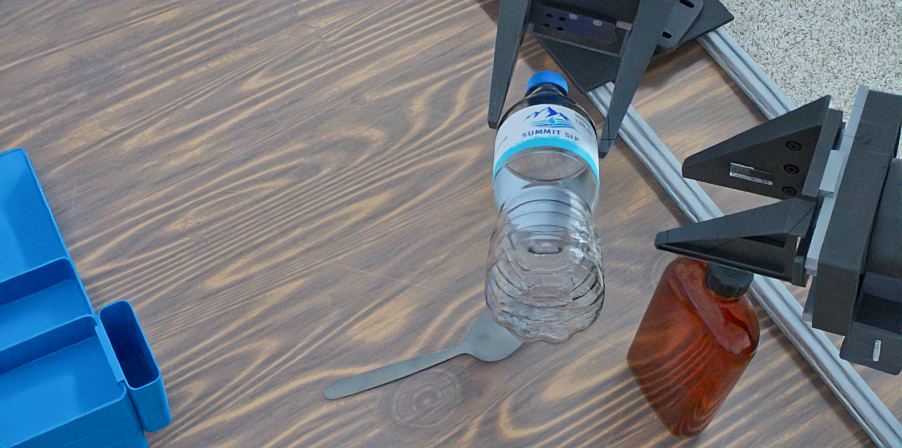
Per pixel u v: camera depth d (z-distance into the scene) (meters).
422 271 1.096
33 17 1.214
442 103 1.191
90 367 0.942
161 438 1.002
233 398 1.024
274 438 1.008
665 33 1.210
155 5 1.231
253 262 1.090
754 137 0.635
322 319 1.066
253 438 1.007
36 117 1.154
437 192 1.139
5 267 1.066
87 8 1.224
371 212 1.124
